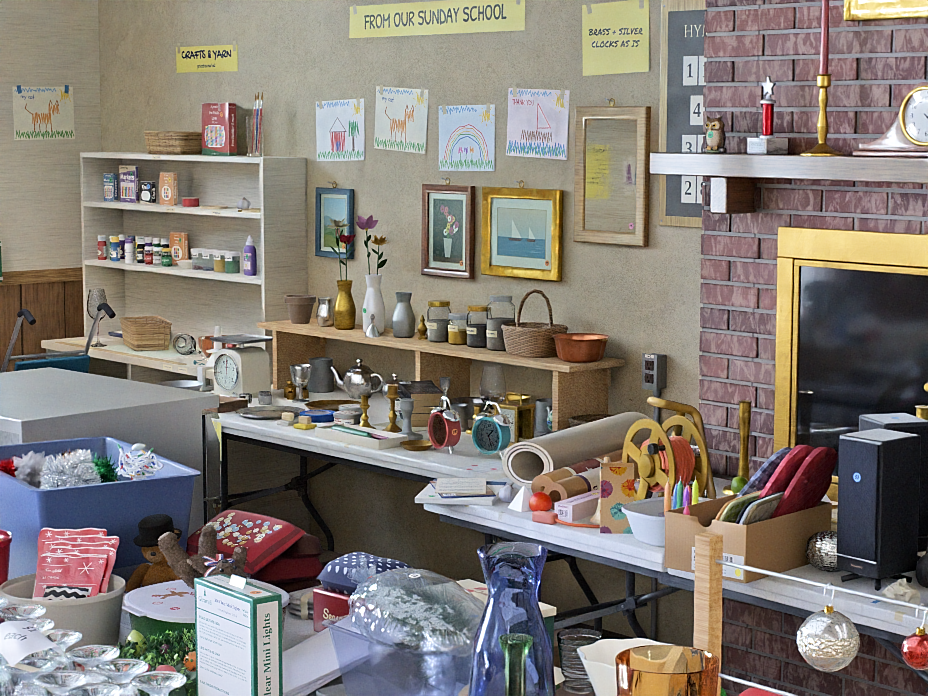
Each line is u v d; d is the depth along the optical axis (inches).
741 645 207.13
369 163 266.50
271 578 150.37
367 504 273.17
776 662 203.57
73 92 314.72
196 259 300.12
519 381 247.23
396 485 267.89
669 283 226.34
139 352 292.72
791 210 197.44
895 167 180.02
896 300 201.07
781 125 197.17
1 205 308.01
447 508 193.99
